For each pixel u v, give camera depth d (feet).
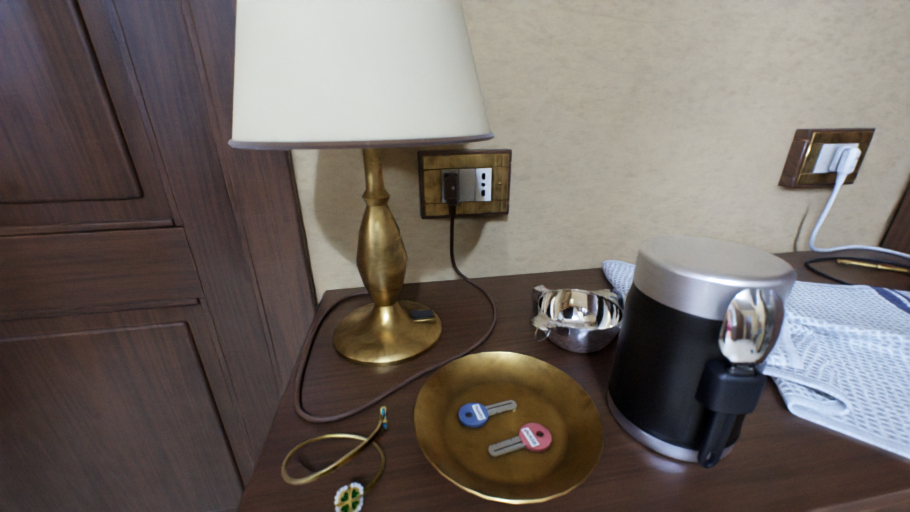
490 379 1.028
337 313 1.438
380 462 0.805
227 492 2.392
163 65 1.469
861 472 0.771
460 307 1.474
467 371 1.027
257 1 0.711
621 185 1.753
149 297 1.810
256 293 1.636
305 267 1.585
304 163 1.466
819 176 1.838
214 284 1.841
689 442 0.772
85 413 2.001
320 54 0.689
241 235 1.529
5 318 1.736
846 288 1.578
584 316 1.336
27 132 1.486
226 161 1.414
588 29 1.464
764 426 0.889
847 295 1.519
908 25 1.701
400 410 0.950
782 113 1.759
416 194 1.594
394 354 1.126
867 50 1.713
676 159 1.752
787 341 1.105
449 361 1.123
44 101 1.458
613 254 1.896
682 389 0.737
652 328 0.753
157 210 1.704
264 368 2.074
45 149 1.518
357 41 0.691
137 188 1.638
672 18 1.504
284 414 0.941
